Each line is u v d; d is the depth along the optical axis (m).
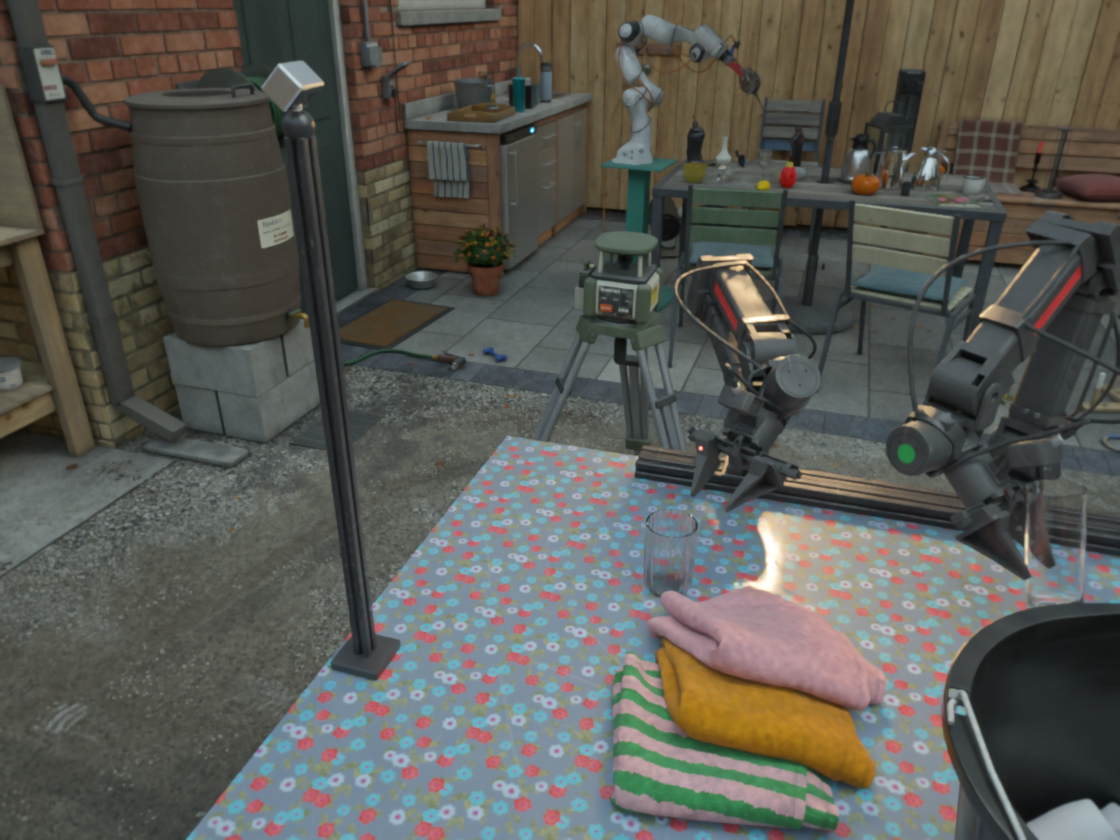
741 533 1.214
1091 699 0.676
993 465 1.001
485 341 4.290
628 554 1.167
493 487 1.324
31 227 2.870
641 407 2.465
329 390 0.815
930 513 1.225
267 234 3.037
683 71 6.168
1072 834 0.627
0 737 1.989
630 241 2.006
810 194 4.014
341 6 4.325
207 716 2.050
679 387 3.796
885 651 0.997
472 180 5.037
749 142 6.233
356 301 4.789
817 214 4.354
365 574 0.928
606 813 0.797
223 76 3.230
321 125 4.378
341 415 0.831
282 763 0.846
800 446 3.301
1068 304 1.069
